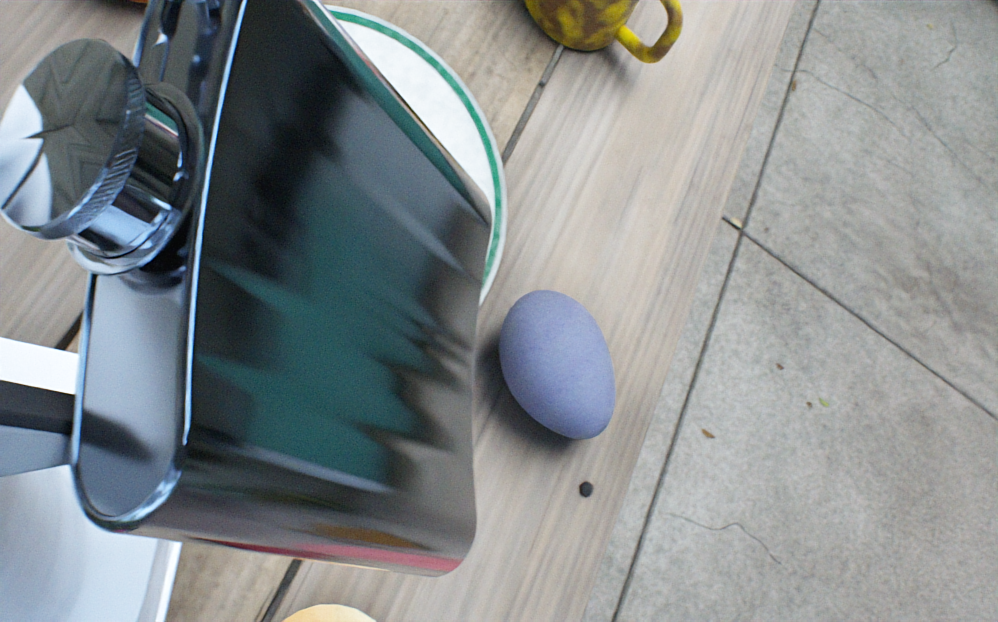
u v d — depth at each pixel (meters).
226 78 0.137
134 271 0.133
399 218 0.188
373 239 0.178
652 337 0.539
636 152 0.586
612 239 0.555
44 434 0.128
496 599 0.454
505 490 0.476
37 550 0.251
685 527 1.319
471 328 0.223
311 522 0.150
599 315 0.533
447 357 0.208
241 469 0.131
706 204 0.589
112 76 0.119
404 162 0.189
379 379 0.176
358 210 0.173
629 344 0.532
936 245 1.694
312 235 0.158
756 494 1.377
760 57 0.655
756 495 1.377
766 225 1.577
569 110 0.580
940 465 1.511
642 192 0.576
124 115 0.116
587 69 0.598
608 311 0.536
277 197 0.149
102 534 0.338
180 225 0.132
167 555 0.392
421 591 0.443
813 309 1.543
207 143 0.134
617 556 1.269
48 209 0.117
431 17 0.572
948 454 1.525
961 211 1.749
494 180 0.522
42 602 0.276
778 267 1.552
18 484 0.217
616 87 0.600
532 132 0.565
